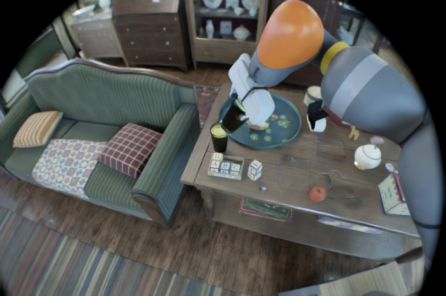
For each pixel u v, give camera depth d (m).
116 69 1.255
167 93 1.238
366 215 0.779
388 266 0.731
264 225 1.364
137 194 1.013
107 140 1.503
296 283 1.348
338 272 1.360
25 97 1.579
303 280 1.354
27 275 1.439
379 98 0.301
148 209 1.148
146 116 1.451
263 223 1.372
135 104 1.377
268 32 0.404
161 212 1.207
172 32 2.245
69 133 1.580
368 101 0.311
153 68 2.839
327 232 1.313
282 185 0.871
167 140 1.153
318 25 0.352
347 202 0.813
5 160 1.518
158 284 1.391
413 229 0.730
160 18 2.127
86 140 1.518
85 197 1.354
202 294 1.346
